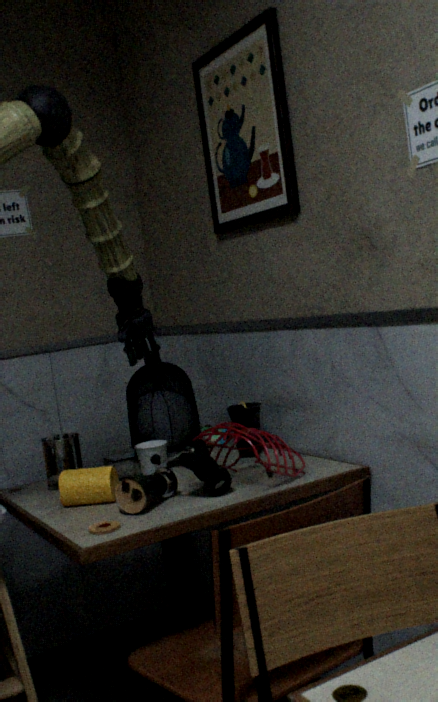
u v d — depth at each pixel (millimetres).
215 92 2150
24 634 2536
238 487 1778
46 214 2581
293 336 2028
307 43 1800
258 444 1905
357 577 1263
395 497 1772
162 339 2741
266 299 2114
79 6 2643
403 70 1554
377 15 1594
